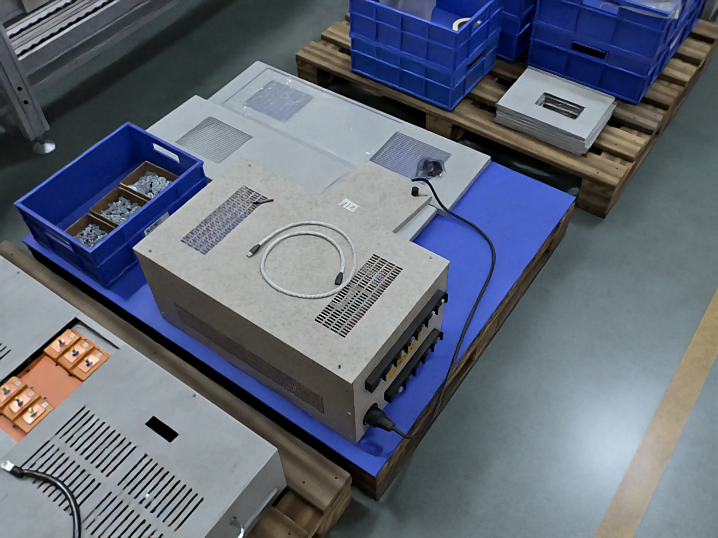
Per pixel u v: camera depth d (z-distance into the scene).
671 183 2.266
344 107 2.273
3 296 1.628
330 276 1.515
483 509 1.615
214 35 2.855
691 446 1.701
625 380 1.818
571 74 2.365
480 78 2.379
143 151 2.094
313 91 2.329
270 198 1.668
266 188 1.689
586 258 2.077
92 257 1.759
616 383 1.813
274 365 1.538
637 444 1.707
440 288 1.566
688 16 2.401
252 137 2.184
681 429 1.728
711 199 2.217
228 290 1.497
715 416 1.749
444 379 1.660
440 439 1.726
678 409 1.762
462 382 1.825
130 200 2.028
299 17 2.925
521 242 1.923
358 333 1.421
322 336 1.418
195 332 1.710
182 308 1.652
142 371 1.493
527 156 2.361
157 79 2.677
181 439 1.393
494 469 1.675
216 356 1.714
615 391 1.799
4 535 1.281
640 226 2.152
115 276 1.857
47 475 1.336
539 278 2.034
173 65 2.731
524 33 2.430
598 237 2.128
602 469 1.669
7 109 2.279
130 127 2.043
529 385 1.815
